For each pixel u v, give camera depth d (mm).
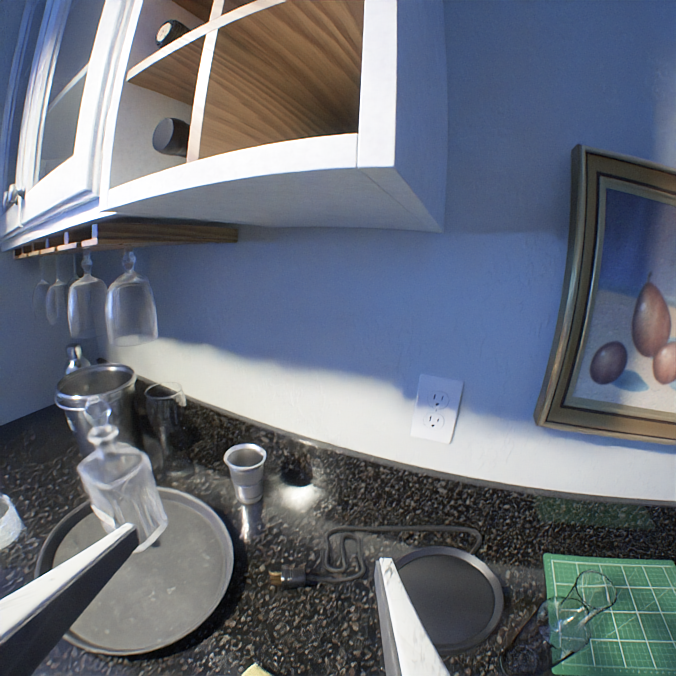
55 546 308
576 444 395
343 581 372
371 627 301
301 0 118
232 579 359
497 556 402
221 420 656
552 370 361
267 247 533
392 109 117
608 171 270
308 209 281
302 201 235
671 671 131
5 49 325
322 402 562
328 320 519
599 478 385
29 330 640
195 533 428
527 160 340
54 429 614
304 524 486
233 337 611
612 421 339
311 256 504
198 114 160
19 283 590
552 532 416
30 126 293
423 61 168
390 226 398
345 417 550
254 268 553
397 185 159
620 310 314
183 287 640
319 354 541
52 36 239
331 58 188
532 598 309
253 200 230
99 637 210
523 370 412
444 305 440
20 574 241
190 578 342
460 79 340
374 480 534
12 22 304
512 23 275
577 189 292
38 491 408
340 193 196
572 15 230
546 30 258
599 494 388
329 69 205
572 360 354
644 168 238
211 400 685
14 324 592
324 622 307
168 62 169
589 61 249
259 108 204
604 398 348
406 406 500
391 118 118
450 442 480
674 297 270
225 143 184
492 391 438
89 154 219
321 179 157
